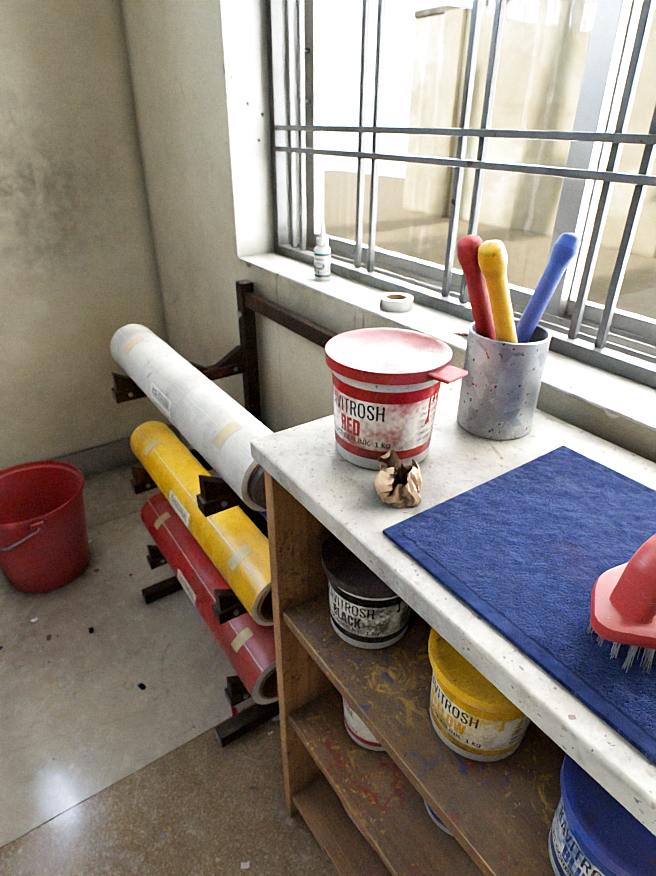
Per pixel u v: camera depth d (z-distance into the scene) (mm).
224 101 1097
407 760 533
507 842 470
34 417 1710
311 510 507
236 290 1195
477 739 511
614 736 304
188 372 947
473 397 584
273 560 657
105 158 1524
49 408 1726
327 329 976
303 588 702
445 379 468
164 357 1005
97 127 1481
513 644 359
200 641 1294
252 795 995
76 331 1676
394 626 632
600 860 373
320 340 978
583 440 593
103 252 1625
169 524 1298
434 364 489
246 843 926
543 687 331
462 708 498
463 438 594
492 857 460
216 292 1399
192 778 1019
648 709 314
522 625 368
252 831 942
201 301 1501
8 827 937
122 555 1546
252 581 854
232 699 1024
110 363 1779
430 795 505
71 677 1202
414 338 552
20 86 1347
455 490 510
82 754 1054
